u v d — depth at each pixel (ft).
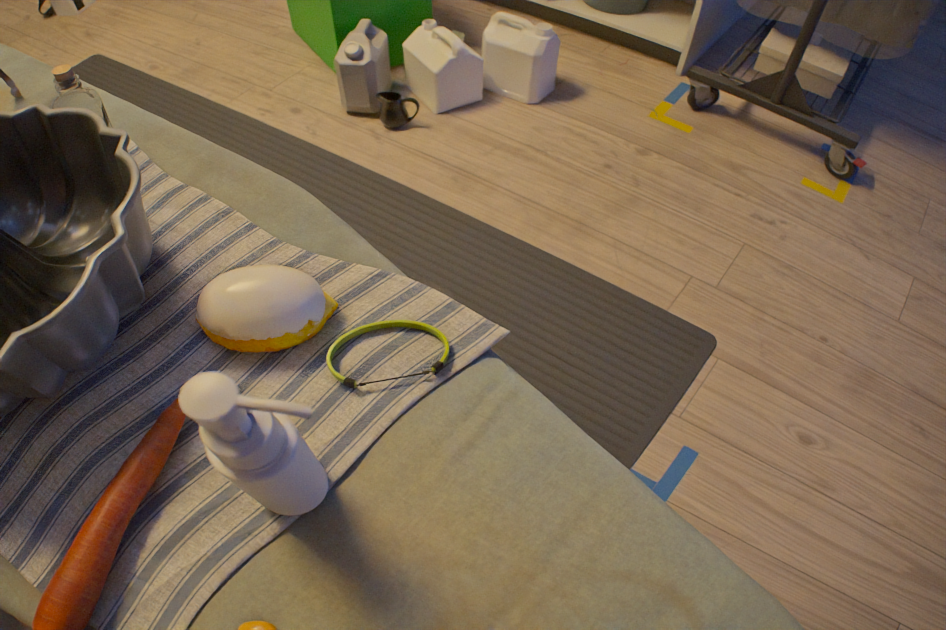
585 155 5.743
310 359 1.327
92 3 7.812
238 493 1.168
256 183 1.619
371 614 1.047
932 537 3.728
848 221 5.310
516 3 7.075
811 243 5.168
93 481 1.172
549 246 5.164
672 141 5.856
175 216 1.554
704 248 5.140
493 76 6.079
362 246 1.504
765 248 5.138
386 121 5.849
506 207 5.399
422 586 1.075
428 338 1.349
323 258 1.468
